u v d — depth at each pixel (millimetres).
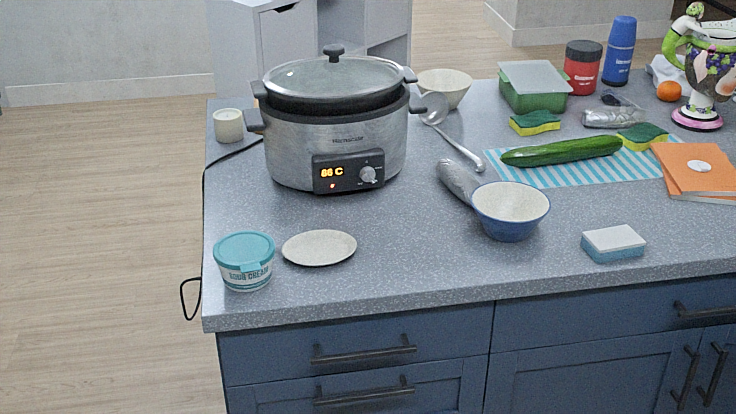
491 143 1738
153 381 2348
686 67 1753
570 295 1362
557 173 1614
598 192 1546
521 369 1445
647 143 1692
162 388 2322
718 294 1429
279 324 1250
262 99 1503
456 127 1812
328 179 1479
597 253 1325
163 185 3399
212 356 2444
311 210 1489
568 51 1938
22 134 3851
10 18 3905
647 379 1539
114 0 3948
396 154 1548
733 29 1747
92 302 2683
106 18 3990
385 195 1538
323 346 1323
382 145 1502
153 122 3970
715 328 1480
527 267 1324
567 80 1896
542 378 1481
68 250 2961
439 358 1389
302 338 1304
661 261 1339
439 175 1557
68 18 3956
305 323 1287
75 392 2309
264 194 1542
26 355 2450
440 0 5867
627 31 1940
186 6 4030
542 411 1535
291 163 1497
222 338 1272
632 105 1920
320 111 1436
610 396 1547
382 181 1514
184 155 3648
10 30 3937
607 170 1625
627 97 1964
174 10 4030
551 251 1366
